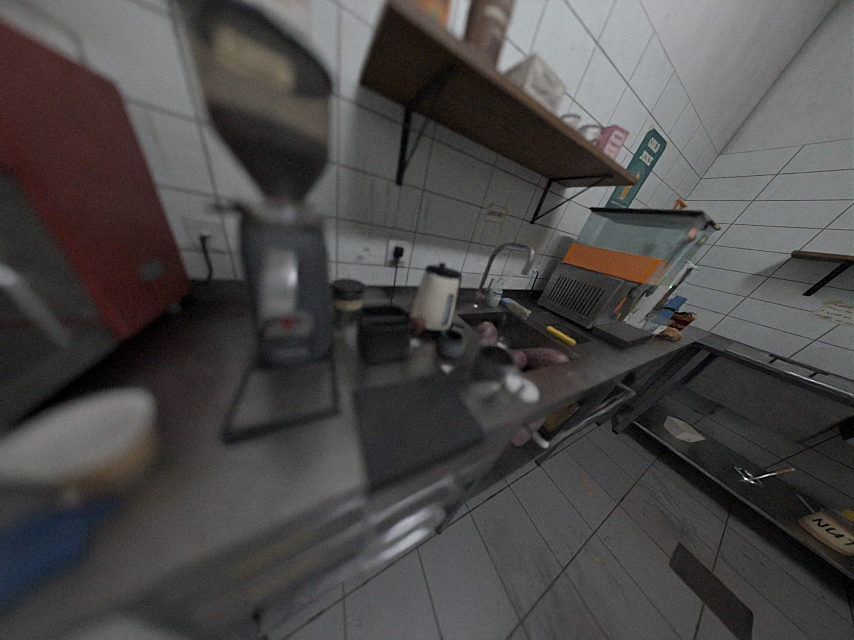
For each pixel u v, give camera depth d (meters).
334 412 0.345
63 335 0.224
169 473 0.244
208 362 0.394
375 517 0.344
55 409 0.281
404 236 0.746
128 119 0.371
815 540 0.981
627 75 0.812
